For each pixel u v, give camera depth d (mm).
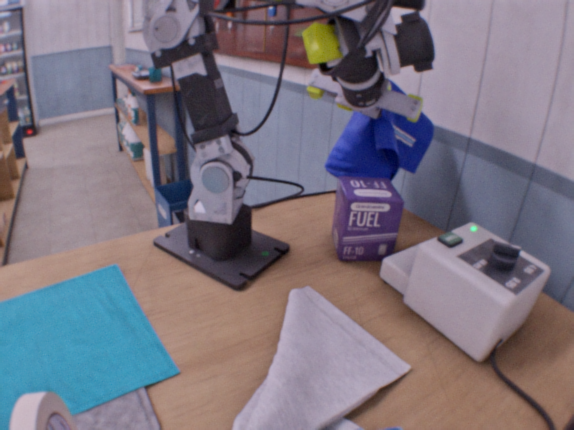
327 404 320
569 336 406
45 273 476
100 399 309
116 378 334
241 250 548
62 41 4277
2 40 3704
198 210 501
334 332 419
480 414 317
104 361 351
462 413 320
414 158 651
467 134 615
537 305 466
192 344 393
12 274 464
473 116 594
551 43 432
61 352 352
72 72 4565
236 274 496
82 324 393
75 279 470
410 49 374
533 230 540
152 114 1917
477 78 566
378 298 480
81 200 2593
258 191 1415
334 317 442
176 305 447
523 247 563
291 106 1089
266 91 1196
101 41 4590
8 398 285
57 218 2335
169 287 477
